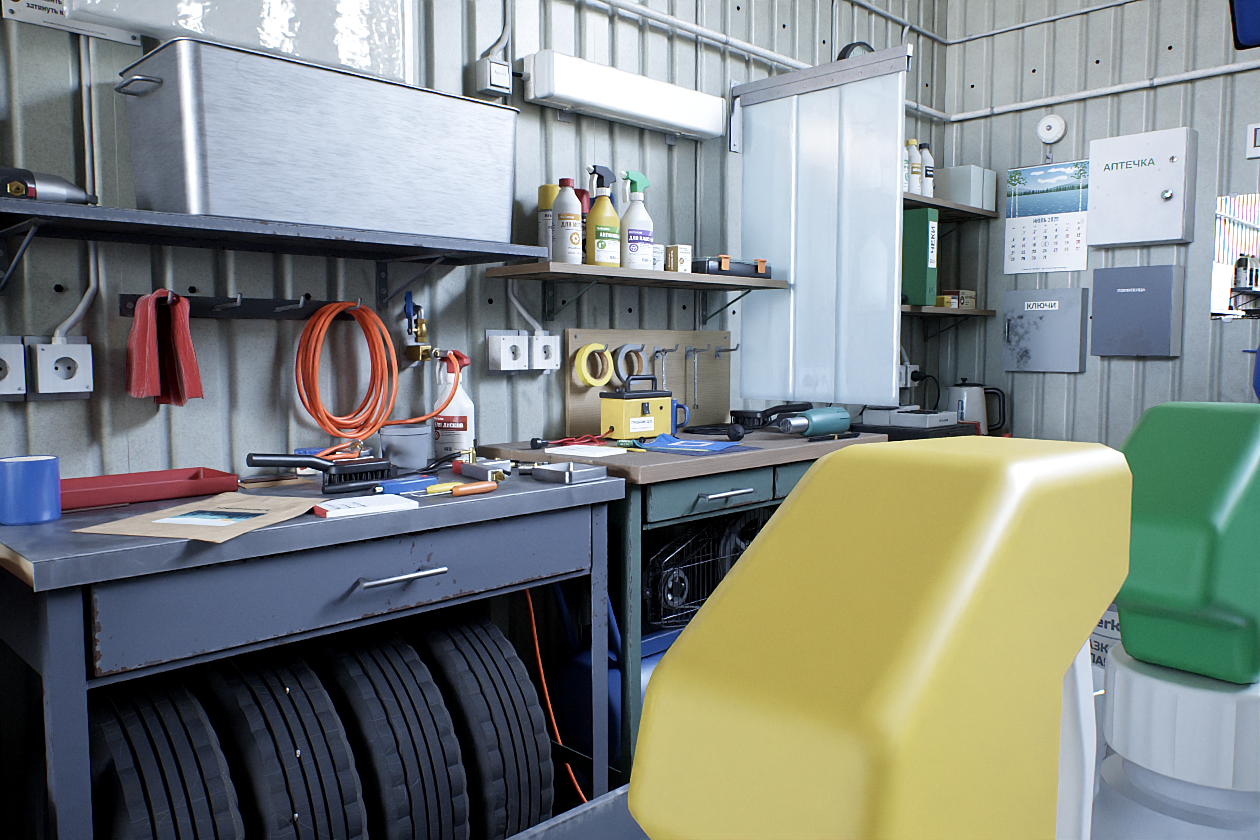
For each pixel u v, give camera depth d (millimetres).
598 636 1856
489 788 1619
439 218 1798
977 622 83
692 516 2039
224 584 1328
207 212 1501
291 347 1929
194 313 1782
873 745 72
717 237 2839
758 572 92
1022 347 3532
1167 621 179
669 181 2698
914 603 82
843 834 72
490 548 1650
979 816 86
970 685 83
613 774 1984
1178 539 158
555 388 2425
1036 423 3587
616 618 2271
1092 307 3300
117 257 1692
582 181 2461
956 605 82
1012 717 92
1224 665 174
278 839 1363
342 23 1861
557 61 2250
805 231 3151
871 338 3475
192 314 1780
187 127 1479
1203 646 176
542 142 2368
